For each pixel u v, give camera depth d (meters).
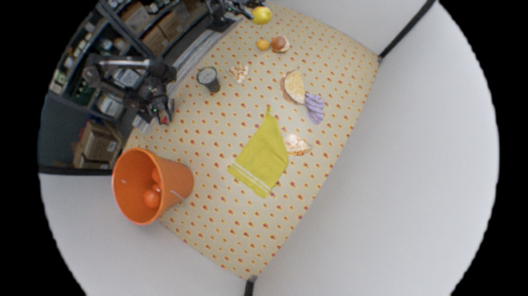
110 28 0.748
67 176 0.311
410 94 0.329
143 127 0.649
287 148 0.650
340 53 0.727
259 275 0.604
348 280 0.212
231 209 0.647
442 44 0.182
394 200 0.238
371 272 0.182
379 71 0.679
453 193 0.117
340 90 0.702
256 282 0.571
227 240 0.633
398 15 0.401
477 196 0.067
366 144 0.477
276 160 0.662
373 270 0.181
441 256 0.086
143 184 0.533
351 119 0.687
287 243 0.595
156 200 0.484
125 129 1.405
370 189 0.333
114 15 0.529
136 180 0.496
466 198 0.089
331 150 0.672
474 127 0.097
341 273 0.241
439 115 0.196
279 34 0.737
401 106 0.359
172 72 0.525
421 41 0.308
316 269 0.320
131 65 0.364
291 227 0.639
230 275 0.594
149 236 0.505
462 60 0.108
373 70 0.719
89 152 0.890
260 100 0.695
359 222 0.300
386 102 0.466
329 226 0.406
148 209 0.477
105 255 0.259
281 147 0.645
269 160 0.665
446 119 0.173
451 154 0.144
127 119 1.417
